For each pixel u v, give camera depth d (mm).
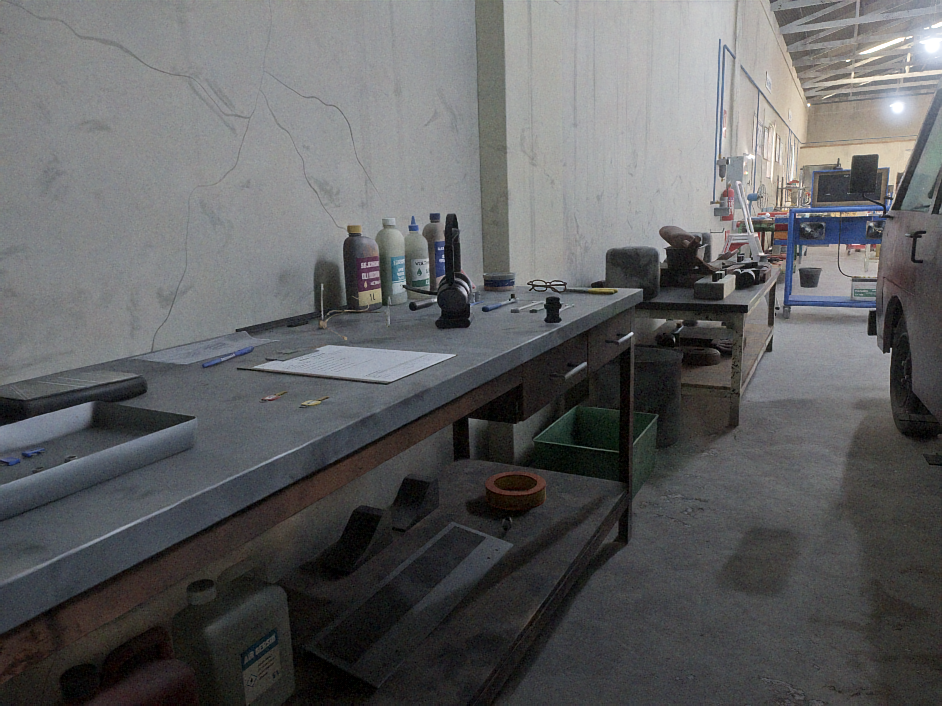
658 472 2890
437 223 2172
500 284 2221
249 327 1534
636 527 2405
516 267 2747
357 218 2015
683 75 5783
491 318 1678
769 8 11122
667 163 5479
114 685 997
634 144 4591
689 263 4048
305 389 1055
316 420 893
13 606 522
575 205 3655
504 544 1884
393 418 963
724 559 2169
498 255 2705
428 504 2096
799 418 3533
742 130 9249
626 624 1852
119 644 1414
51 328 1247
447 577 1710
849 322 6178
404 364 1186
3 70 1148
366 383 1078
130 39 1346
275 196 1718
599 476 2529
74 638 588
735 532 2343
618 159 4290
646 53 4704
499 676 1407
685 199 6202
